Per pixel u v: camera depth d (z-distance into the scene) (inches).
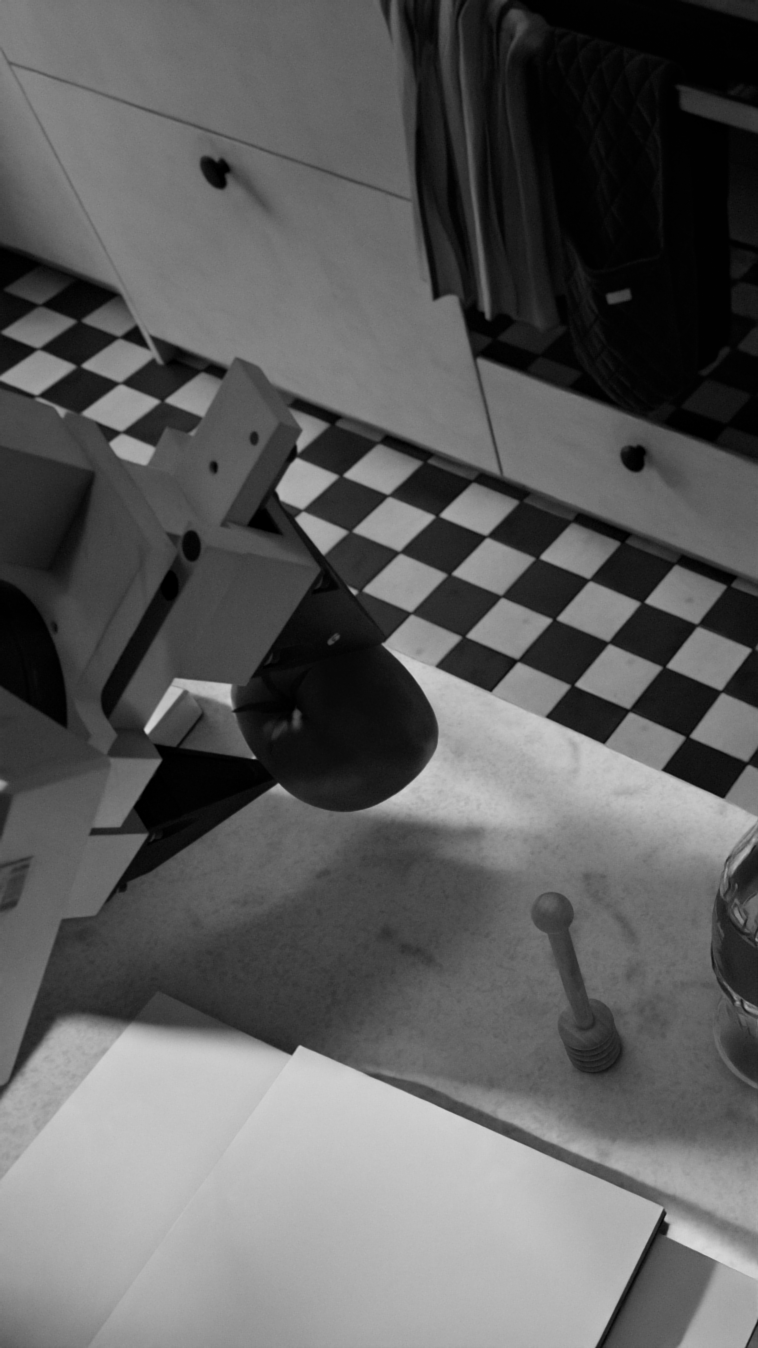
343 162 55.15
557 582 68.37
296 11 49.44
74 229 75.11
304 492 71.81
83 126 62.16
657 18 41.86
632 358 51.51
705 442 58.86
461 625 66.44
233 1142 13.72
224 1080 14.49
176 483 9.35
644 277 47.70
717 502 61.79
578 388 59.70
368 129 52.77
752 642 66.28
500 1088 14.85
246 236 62.97
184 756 12.89
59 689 9.32
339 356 67.60
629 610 67.35
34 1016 15.22
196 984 15.50
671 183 45.89
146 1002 15.35
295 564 9.56
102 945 15.77
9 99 67.75
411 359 64.61
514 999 15.49
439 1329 12.70
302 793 12.90
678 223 47.28
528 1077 14.93
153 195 63.99
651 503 64.56
